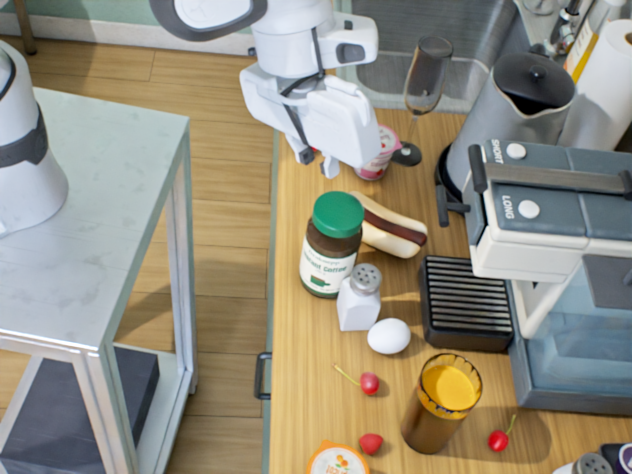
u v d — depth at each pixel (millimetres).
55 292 915
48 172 962
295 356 923
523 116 946
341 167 1146
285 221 1063
